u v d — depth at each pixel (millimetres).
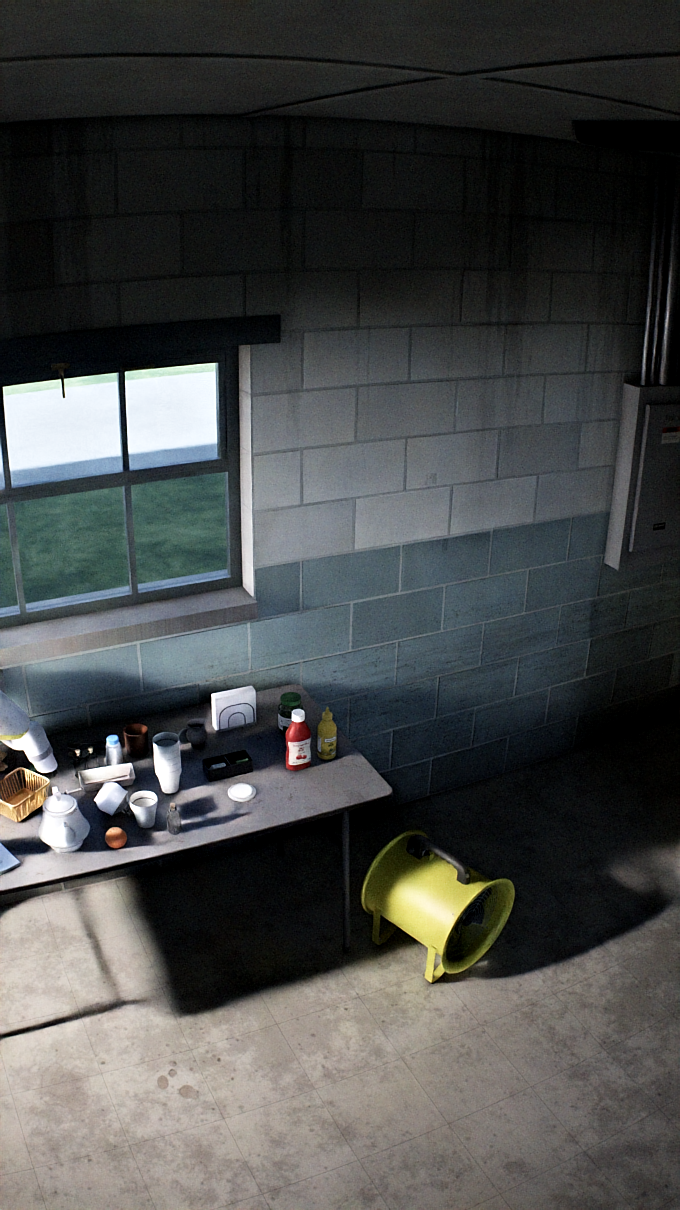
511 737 4167
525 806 4006
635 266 3454
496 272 3206
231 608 3255
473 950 3108
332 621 3495
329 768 3006
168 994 3000
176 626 3189
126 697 3251
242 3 993
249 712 3225
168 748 2778
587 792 4090
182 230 2693
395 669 3718
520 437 3536
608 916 3348
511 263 3216
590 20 983
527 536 3742
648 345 3555
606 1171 2303
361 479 3310
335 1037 2846
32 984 2993
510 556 3744
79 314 2664
